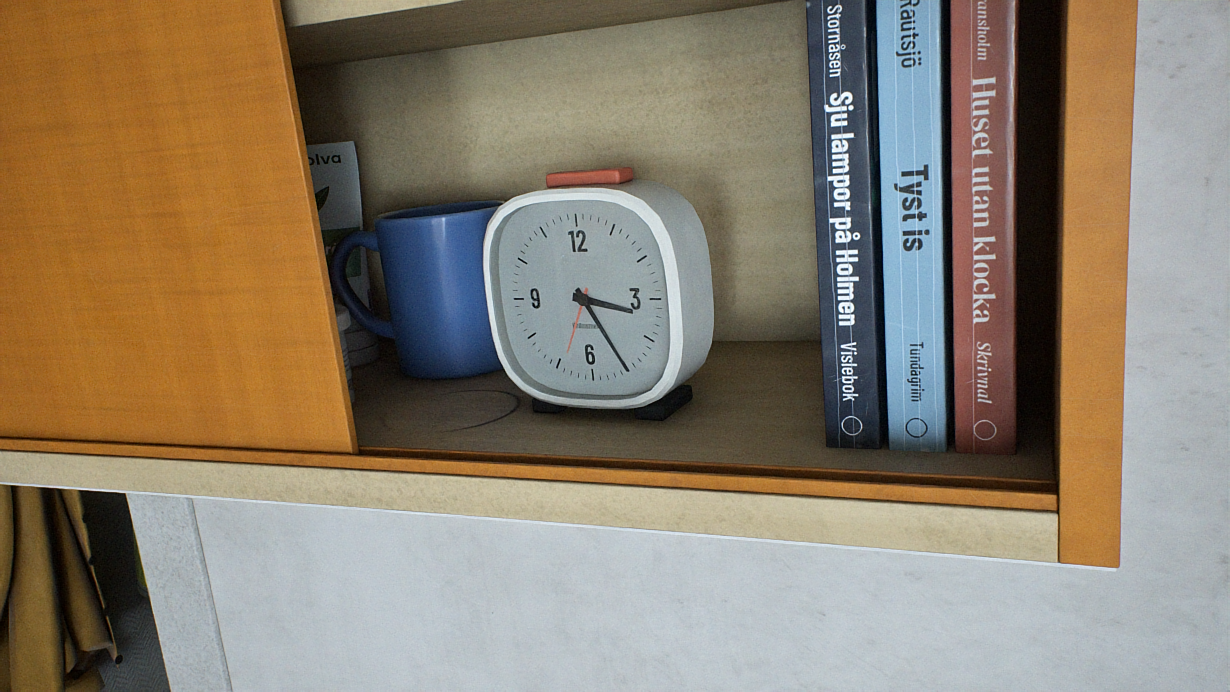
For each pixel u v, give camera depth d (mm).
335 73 653
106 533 2005
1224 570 537
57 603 1669
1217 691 555
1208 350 511
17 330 503
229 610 846
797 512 360
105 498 2002
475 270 557
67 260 476
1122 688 574
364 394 560
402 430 486
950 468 371
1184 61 483
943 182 366
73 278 478
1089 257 301
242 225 430
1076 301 306
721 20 549
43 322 494
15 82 458
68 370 496
